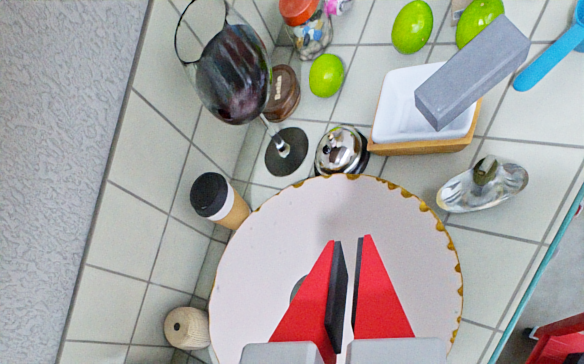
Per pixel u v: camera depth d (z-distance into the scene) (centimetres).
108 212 43.1
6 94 31.6
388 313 7.9
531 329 103.7
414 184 44.9
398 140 41.8
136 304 52.8
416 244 41.4
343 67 46.6
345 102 49.2
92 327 48.0
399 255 42.4
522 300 39.3
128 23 37.4
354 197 45.0
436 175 43.6
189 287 61.1
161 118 43.8
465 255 42.1
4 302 38.6
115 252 46.2
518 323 110.2
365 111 47.9
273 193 54.8
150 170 45.5
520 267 39.5
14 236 36.7
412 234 41.6
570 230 104.1
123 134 40.7
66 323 45.0
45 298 42.1
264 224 51.5
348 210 45.4
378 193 43.6
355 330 8.0
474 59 35.5
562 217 37.7
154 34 39.0
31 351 43.4
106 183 41.4
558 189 37.9
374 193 43.8
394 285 42.6
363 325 8.0
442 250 40.1
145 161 44.4
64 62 34.2
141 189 45.5
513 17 39.8
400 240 42.3
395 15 46.0
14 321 40.3
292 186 49.3
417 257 41.4
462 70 36.0
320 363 8.2
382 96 42.1
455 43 42.6
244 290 53.2
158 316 57.7
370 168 47.6
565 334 82.8
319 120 51.1
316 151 47.5
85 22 34.2
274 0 50.8
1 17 29.3
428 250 40.8
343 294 10.5
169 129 45.3
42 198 37.4
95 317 47.7
